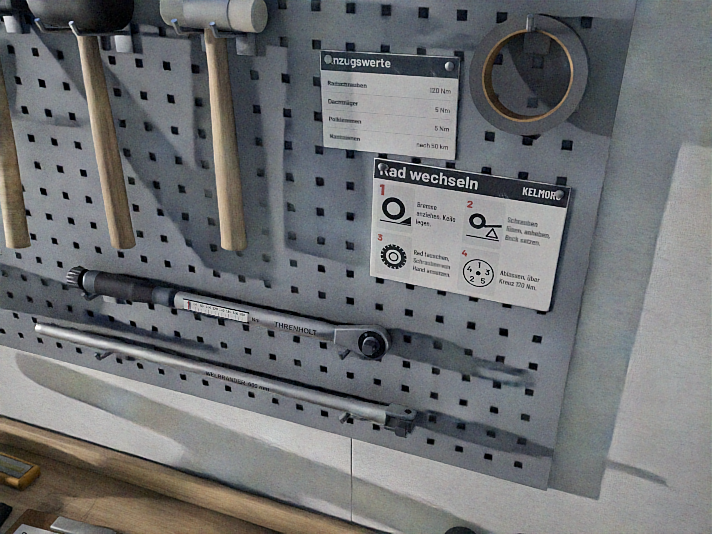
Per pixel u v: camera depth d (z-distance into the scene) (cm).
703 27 61.4
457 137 72.3
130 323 103.0
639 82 65.2
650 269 72.6
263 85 77.7
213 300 91.9
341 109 75.4
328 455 102.2
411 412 88.2
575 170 69.4
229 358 98.7
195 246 91.7
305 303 89.3
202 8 71.5
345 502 105.4
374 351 84.8
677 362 76.1
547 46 65.0
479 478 93.7
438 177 74.9
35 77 88.8
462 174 73.7
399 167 76.0
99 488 118.1
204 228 89.8
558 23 60.5
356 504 104.7
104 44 82.9
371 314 86.3
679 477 82.5
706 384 76.1
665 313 74.2
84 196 94.9
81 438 122.5
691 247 70.1
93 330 106.5
